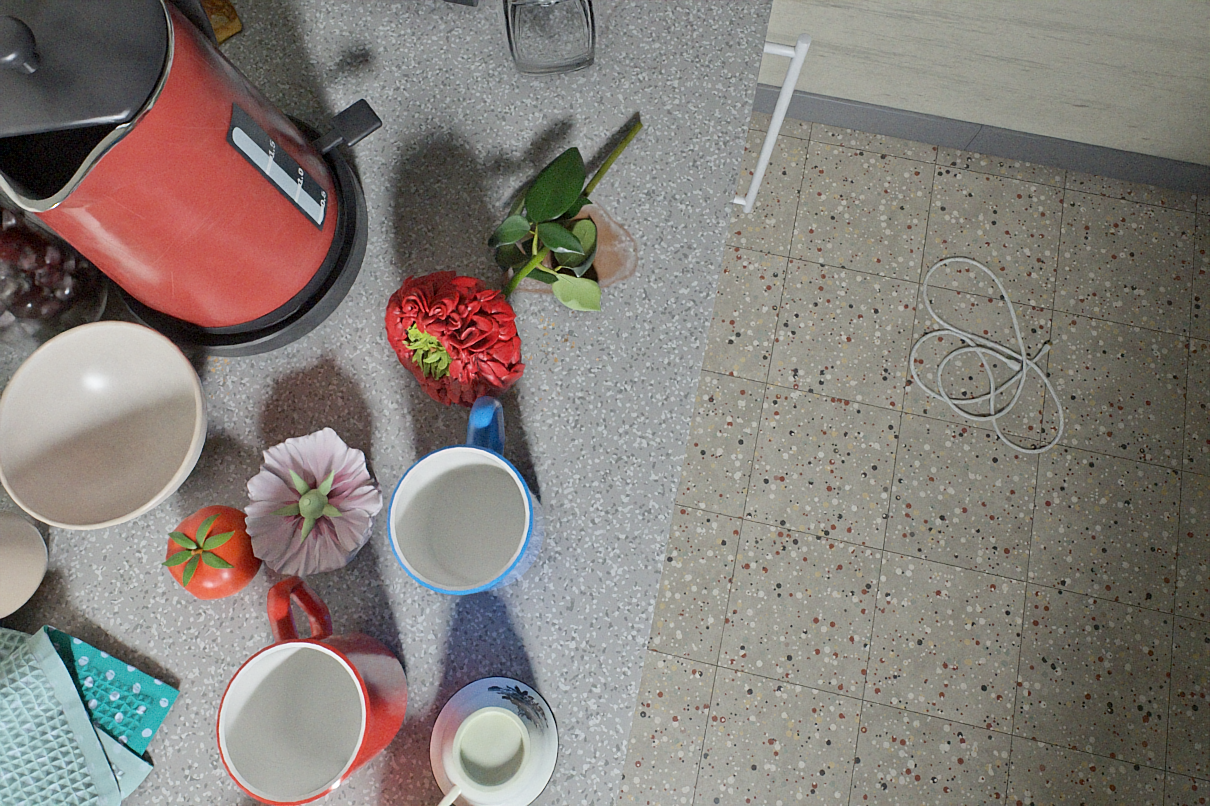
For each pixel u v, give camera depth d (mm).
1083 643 1378
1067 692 1361
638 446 551
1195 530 1418
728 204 590
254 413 561
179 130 400
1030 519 1427
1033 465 1449
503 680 514
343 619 528
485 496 538
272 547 504
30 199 370
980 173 1581
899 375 1491
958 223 1558
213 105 418
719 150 600
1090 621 1386
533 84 616
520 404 559
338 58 624
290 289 536
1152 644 1376
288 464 521
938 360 1496
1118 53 1277
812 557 1419
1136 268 1531
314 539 507
